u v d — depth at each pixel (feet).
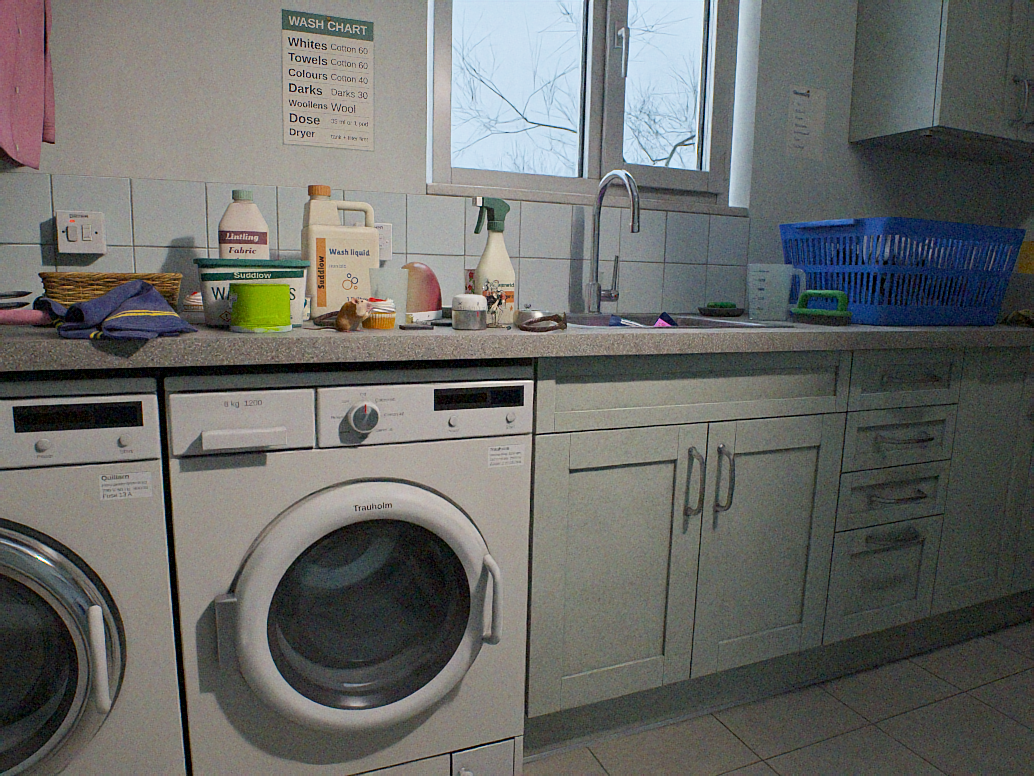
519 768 4.505
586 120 6.307
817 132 7.041
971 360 5.599
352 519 3.661
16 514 3.176
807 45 6.830
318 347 3.469
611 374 4.327
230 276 3.788
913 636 6.208
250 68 4.976
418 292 4.632
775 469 4.977
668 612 4.768
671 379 4.506
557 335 3.968
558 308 6.205
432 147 5.763
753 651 5.147
